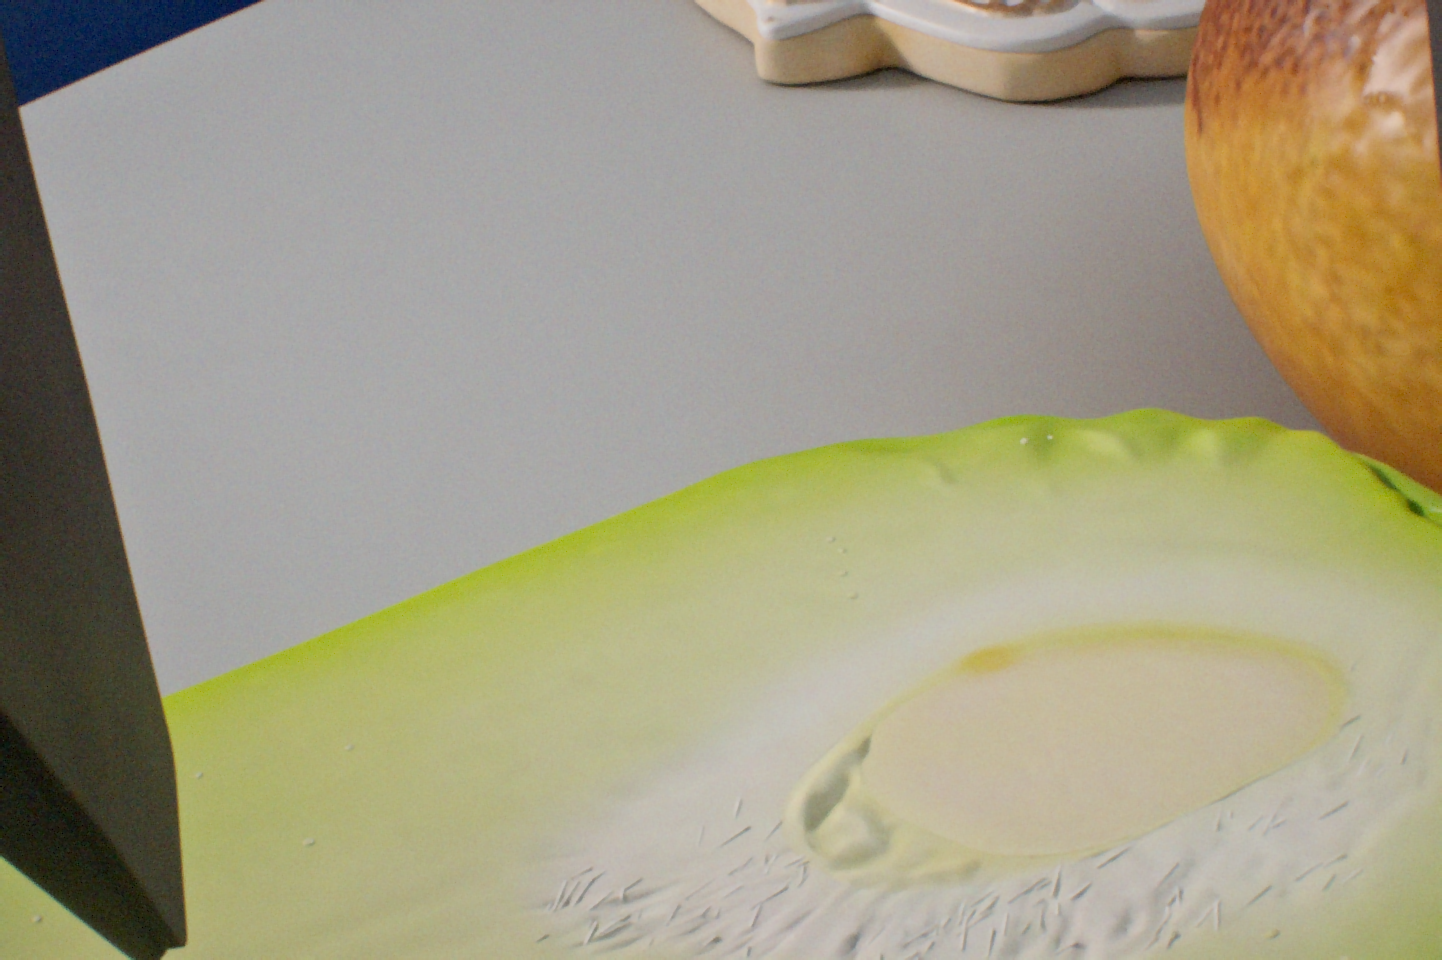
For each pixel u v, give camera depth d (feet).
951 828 0.447
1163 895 0.425
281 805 0.475
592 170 0.989
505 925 0.438
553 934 0.435
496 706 0.496
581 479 0.785
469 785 0.474
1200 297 0.839
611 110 1.041
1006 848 0.441
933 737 0.471
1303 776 0.447
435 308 0.901
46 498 0.333
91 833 0.324
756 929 0.431
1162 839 0.437
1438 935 0.404
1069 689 0.478
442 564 0.752
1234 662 0.479
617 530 0.546
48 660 0.318
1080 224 0.897
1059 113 0.985
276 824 0.470
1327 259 0.636
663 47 1.096
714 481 0.559
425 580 0.745
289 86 1.115
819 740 0.475
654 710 0.488
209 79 1.138
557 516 0.768
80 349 0.910
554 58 1.101
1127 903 0.424
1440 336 0.608
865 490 0.549
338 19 1.185
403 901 0.447
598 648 0.509
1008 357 0.819
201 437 0.839
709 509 0.549
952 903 0.430
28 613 0.313
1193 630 0.490
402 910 0.444
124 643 0.362
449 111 1.063
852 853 0.445
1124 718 0.468
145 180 1.043
